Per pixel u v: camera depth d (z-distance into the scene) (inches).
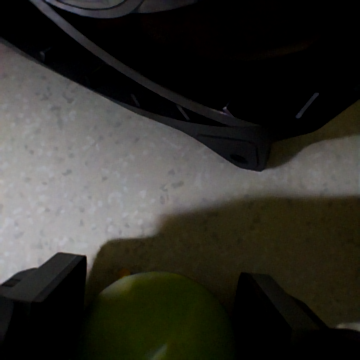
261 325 2.79
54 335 2.66
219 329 2.96
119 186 4.29
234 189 4.44
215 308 3.11
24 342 2.18
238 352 3.13
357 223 4.54
